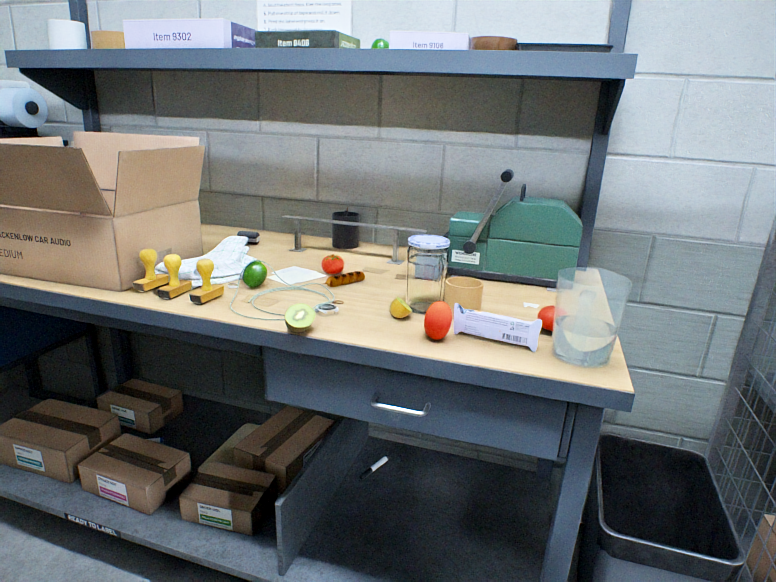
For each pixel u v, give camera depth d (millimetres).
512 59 1093
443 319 889
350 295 1144
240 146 1675
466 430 905
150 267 1103
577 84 1336
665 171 1338
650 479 1434
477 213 1368
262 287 1168
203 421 1869
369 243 1625
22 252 1129
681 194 1344
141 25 1340
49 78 1591
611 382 807
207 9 1565
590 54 1048
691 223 1358
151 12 1622
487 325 921
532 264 1255
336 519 1444
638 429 1575
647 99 1300
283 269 1303
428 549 1357
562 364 861
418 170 1529
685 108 1281
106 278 1089
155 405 1792
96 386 2162
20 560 1471
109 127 1802
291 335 934
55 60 1430
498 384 844
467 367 851
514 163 1444
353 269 1340
